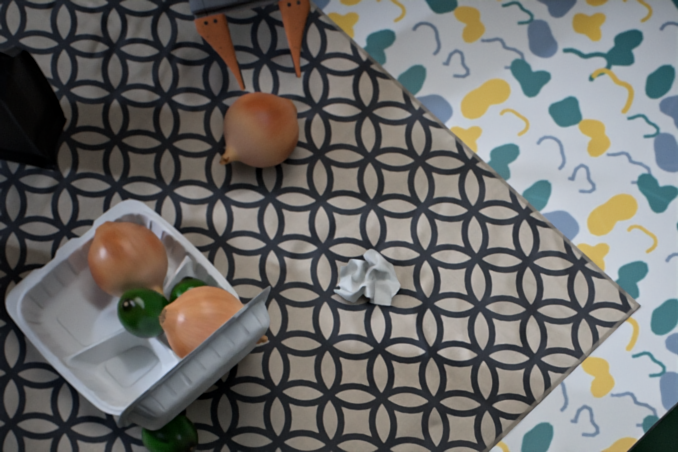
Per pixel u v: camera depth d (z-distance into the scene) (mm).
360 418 1622
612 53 1733
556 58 1732
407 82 1724
